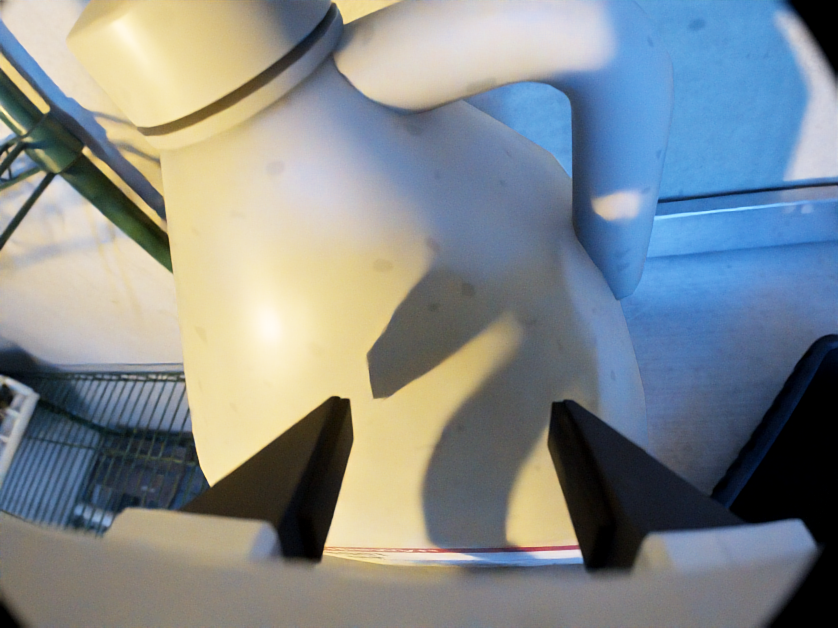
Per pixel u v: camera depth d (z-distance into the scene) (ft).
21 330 2.401
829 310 0.809
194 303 0.309
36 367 3.042
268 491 0.182
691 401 0.833
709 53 0.690
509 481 0.310
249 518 0.166
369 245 0.259
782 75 0.682
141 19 0.181
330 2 0.245
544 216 0.349
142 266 1.572
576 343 0.310
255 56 0.211
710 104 0.770
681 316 0.935
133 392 3.110
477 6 0.221
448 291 0.273
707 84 0.738
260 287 0.275
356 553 0.529
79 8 0.761
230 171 0.246
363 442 0.316
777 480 0.617
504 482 0.311
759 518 0.601
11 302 2.066
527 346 0.290
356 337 0.278
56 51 0.847
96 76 0.216
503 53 0.229
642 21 0.223
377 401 0.297
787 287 0.874
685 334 0.910
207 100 0.217
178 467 3.612
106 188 1.069
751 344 0.844
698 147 0.854
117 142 1.067
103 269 1.633
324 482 0.206
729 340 0.866
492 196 0.303
